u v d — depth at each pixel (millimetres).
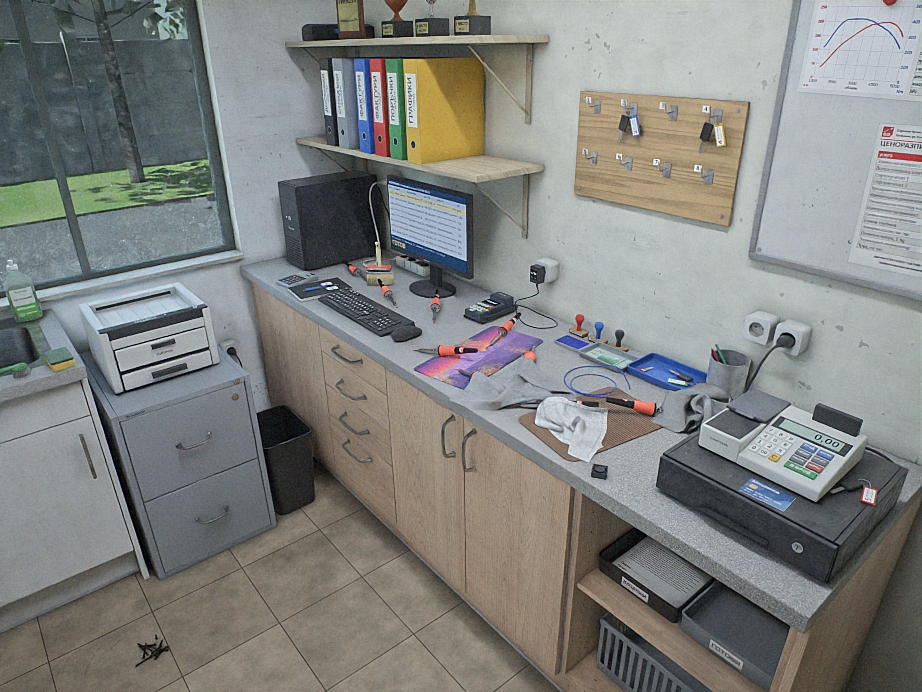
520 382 1751
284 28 2543
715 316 1712
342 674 1963
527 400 1641
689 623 1451
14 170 9441
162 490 2204
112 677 1952
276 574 2343
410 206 2374
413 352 1962
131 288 2503
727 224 1594
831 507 1143
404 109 2075
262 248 2801
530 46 1930
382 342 2031
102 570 2269
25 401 1867
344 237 2722
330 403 2493
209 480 2311
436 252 2329
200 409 2196
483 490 1792
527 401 1655
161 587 2287
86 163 10025
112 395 2143
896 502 1275
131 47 9883
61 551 2084
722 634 1465
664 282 1809
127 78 9984
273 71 2573
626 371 1832
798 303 1524
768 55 1412
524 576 1754
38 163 9609
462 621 2143
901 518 1315
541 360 1902
